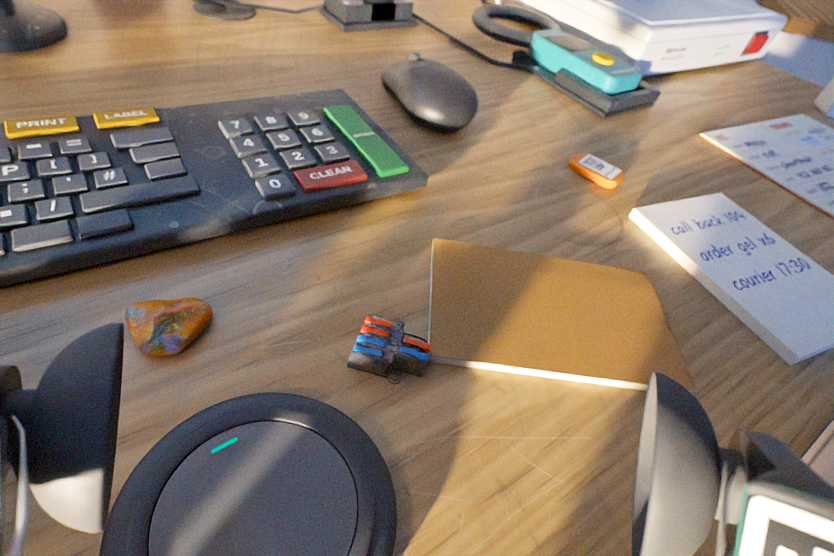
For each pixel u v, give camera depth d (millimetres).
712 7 609
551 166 383
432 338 235
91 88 354
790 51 768
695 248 322
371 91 425
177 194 258
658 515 81
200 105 331
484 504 188
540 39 511
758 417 240
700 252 319
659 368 245
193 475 170
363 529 166
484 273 274
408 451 198
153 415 191
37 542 156
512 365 231
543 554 178
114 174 260
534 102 466
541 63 520
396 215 306
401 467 193
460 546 176
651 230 334
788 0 829
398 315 249
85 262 228
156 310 211
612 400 233
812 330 282
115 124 295
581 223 334
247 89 391
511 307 259
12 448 79
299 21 516
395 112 404
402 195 323
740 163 445
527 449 207
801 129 522
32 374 195
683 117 502
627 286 287
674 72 601
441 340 235
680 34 531
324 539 162
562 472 203
